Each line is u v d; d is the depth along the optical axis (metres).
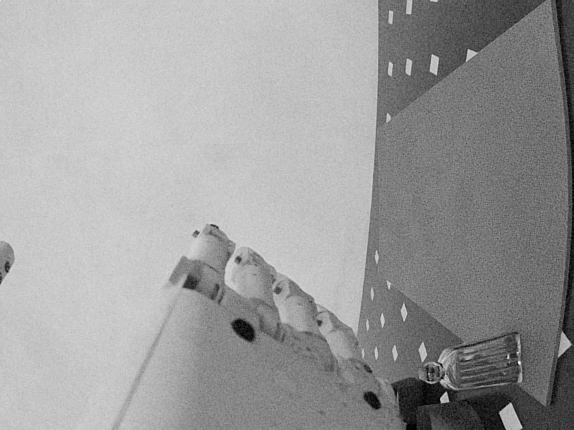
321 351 0.091
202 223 0.814
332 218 0.808
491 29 0.238
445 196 0.353
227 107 0.713
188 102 0.709
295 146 0.745
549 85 0.176
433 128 0.377
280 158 0.755
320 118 0.722
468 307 0.296
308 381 0.067
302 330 0.100
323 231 0.821
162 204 0.796
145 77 0.686
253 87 0.698
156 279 0.876
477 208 0.285
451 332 0.335
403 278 0.493
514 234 0.227
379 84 0.607
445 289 0.350
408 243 0.474
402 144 0.491
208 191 0.784
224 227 0.817
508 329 0.226
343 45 0.664
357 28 0.650
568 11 0.157
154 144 0.742
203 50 0.668
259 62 0.679
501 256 0.245
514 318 0.220
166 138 0.737
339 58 0.674
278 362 0.066
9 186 0.777
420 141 0.420
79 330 0.960
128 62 0.672
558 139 0.174
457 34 0.299
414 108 0.433
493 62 0.239
